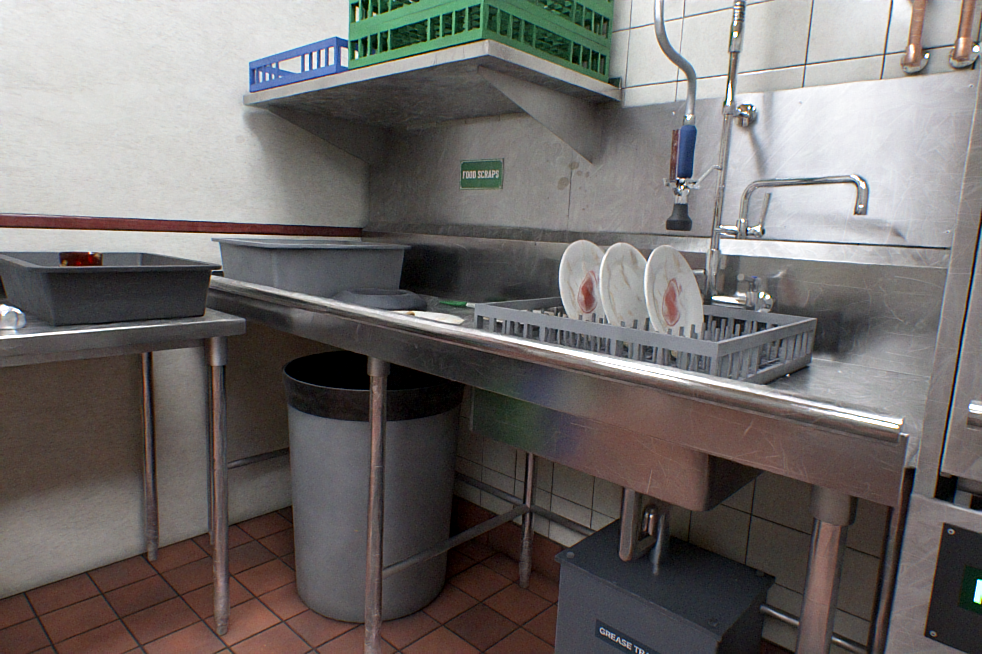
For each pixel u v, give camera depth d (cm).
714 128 153.9
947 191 123.4
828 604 78.9
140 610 176.5
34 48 166.2
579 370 94.2
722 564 152.0
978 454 66.7
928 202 125.6
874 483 69.3
